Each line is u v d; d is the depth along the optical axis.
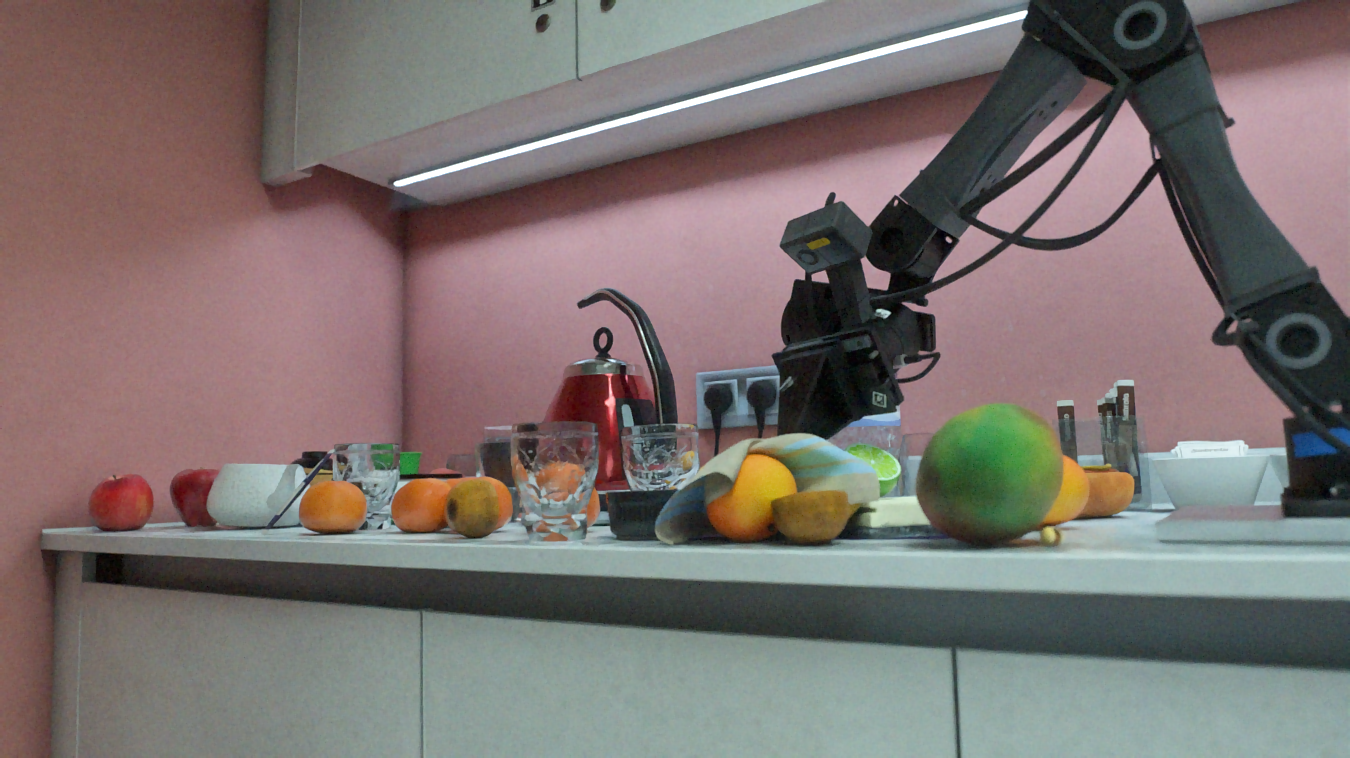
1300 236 0.944
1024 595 0.556
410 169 1.428
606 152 1.382
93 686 1.017
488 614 0.779
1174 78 0.622
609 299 1.048
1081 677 0.490
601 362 1.012
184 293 1.271
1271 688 0.443
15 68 1.085
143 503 1.082
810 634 0.626
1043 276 1.080
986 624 0.566
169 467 1.230
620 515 0.706
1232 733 0.450
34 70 1.106
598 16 1.060
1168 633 0.513
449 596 0.805
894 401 0.711
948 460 0.519
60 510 1.097
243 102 1.381
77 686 1.036
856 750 0.551
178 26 1.290
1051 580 0.484
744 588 0.655
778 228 1.271
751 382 1.259
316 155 1.316
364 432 1.550
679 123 1.276
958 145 0.728
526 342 1.494
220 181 1.336
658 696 0.627
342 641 0.800
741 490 0.627
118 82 1.204
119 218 1.193
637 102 1.200
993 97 0.710
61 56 1.137
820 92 1.183
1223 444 0.841
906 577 0.525
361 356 1.558
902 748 0.537
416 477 1.137
